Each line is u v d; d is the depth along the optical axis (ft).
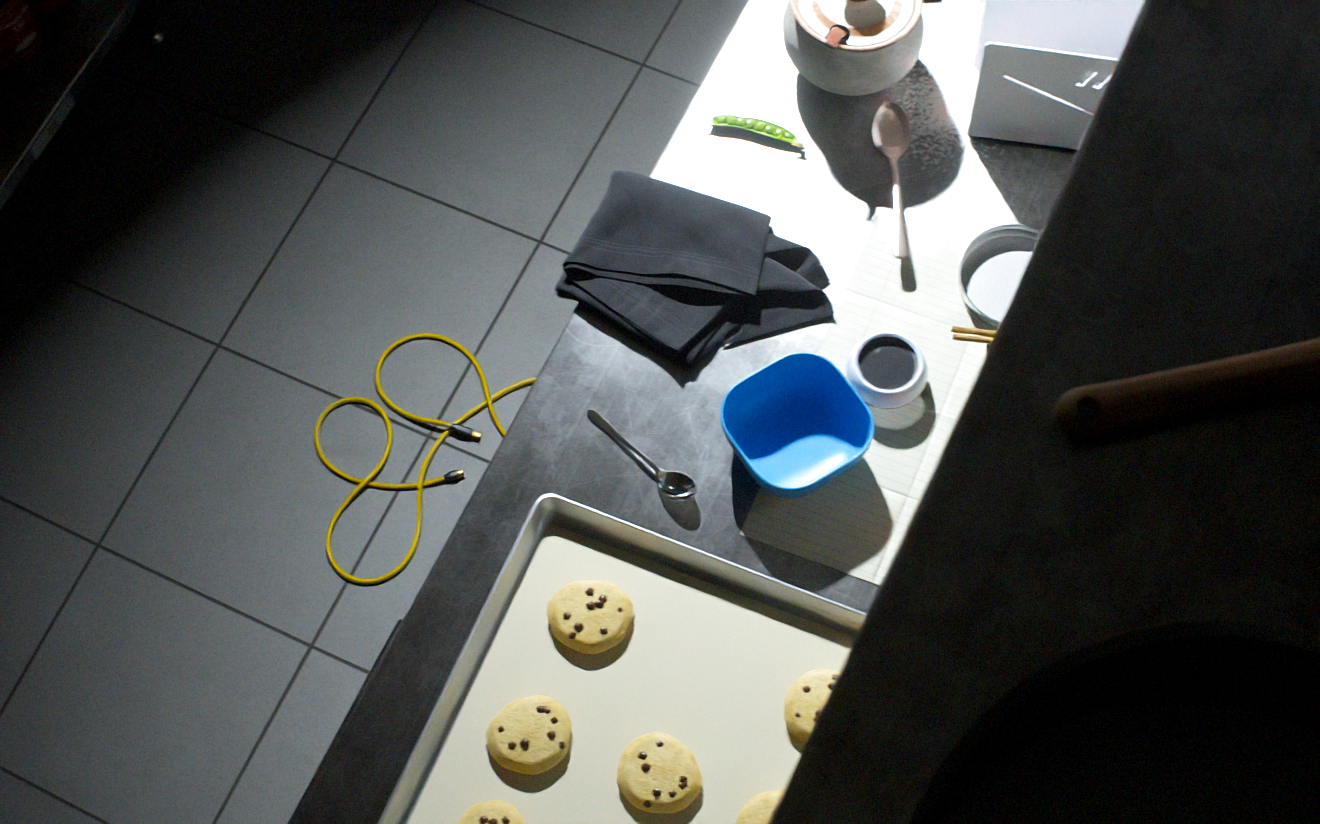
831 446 5.359
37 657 8.225
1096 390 2.359
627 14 9.501
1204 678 2.167
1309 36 2.597
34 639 8.257
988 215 5.663
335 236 9.021
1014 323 2.425
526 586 5.211
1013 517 2.325
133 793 7.998
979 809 2.179
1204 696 2.214
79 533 8.448
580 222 9.049
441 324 8.846
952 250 5.615
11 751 8.060
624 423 5.407
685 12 9.506
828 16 5.573
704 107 5.802
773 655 5.139
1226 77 2.569
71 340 8.814
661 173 5.714
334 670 8.216
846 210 5.668
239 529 8.460
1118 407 2.349
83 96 9.330
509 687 5.103
